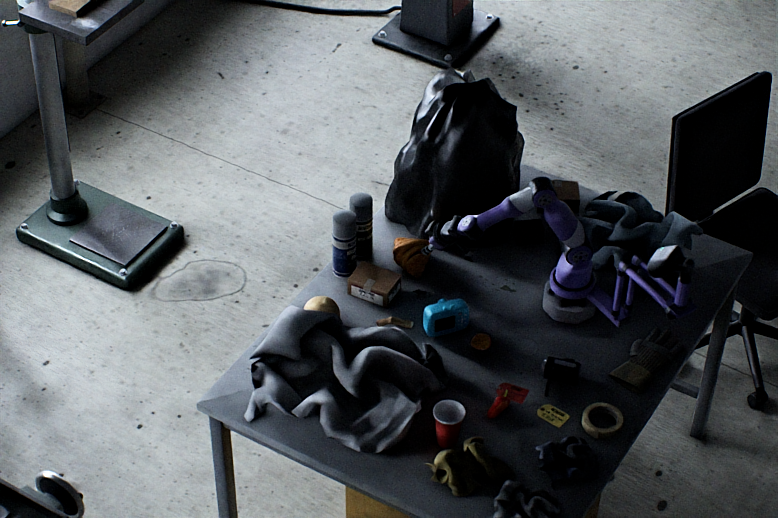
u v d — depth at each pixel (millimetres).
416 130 4455
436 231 4183
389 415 3984
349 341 4184
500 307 4342
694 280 4434
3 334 5300
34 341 5280
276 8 6756
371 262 4465
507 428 4020
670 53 6568
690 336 4271
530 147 6085
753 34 6690
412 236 4548
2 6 5789
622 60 6522
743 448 4985
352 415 4034
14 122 6117
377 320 4267
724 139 4933
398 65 6463
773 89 6401
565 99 6315
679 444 4996
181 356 5243
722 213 5107
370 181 5919
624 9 6803
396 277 4341
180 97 6283
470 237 4090
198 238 5672
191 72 6407
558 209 4079
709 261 4493
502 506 3822
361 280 4330
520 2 6823
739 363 5261
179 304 5423
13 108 6079
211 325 5352
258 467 4901
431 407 4069
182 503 4790
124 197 5830
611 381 4145
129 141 6073
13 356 5226
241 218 5755
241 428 4023
